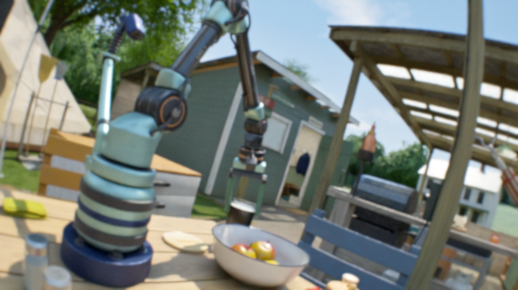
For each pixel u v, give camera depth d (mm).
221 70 5804
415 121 4905
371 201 2835
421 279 963
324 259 985
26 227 406
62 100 4341
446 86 3138
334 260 961
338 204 1468
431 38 2292
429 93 3783
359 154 1450
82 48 35889
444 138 5508
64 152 876
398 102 4083
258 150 726
